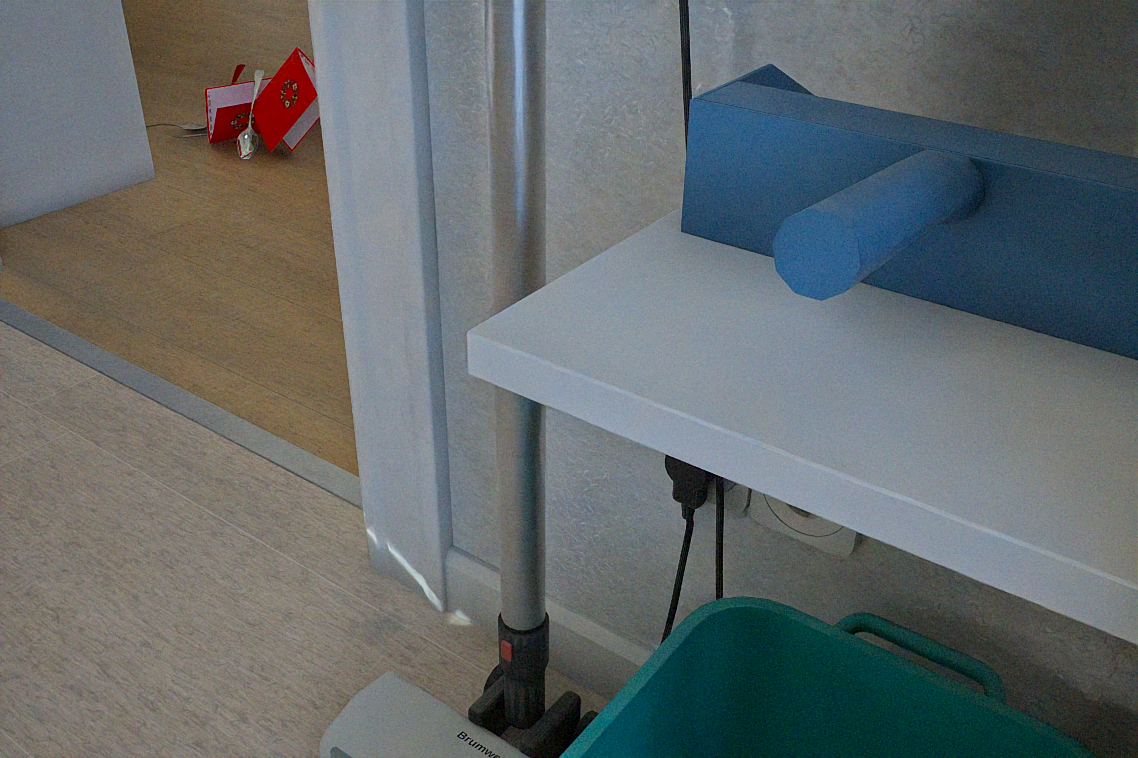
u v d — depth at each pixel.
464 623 1.051
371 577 1.107
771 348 0.386
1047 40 0.541
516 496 0.755
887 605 0.752
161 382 1.427
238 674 0.991
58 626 1.041
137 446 1.305
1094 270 0.377
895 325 0.403
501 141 0.622
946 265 0.409
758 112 0.430
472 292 0.872
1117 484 0.318
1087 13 0.525
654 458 0.812
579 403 0.375
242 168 2.138
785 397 0.358
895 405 0.354
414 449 0.982
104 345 1.518
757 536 0.798
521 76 0.600
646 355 0.381
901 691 0.677
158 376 1.446
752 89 0.458
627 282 0.432
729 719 0.762
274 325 1.574
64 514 1.190
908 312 0.412
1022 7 0.541
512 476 0.746
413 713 0.885
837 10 0.598
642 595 0.903
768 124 0.429
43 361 1.477
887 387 0.364
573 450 0.879
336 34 0.824
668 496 0.836
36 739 0.925
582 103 0.728
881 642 0.769
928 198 0.338
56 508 1.199
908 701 0.677
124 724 0.940
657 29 0.670
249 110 2.223
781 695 0.739
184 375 1.449
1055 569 0.292
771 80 0.498
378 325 0.943
